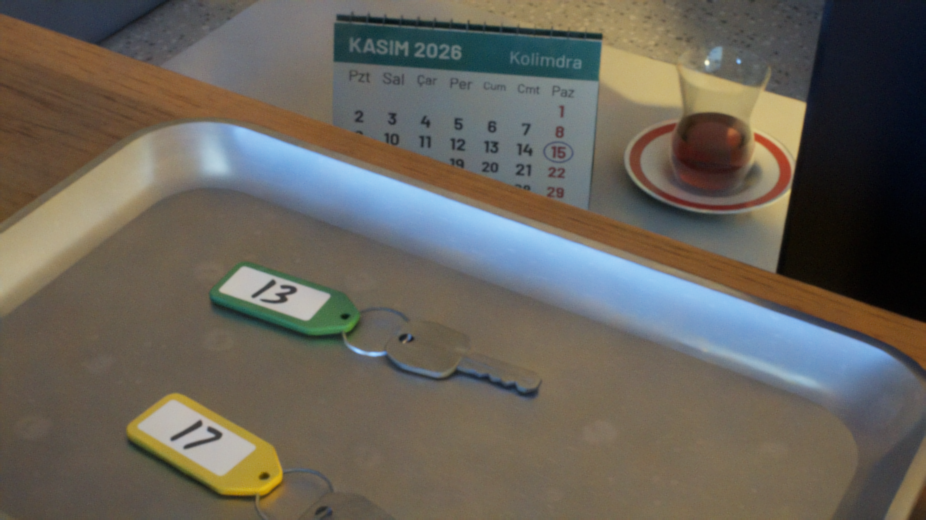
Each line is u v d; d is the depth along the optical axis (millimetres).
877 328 493
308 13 1164
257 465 431
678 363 474
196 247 519
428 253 517
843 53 578
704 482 433
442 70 907
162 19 2650
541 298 499
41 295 497
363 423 451
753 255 924
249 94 1068
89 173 526
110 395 459
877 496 417
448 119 918
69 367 469
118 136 580
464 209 513
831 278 639
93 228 523
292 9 1169
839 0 567
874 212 609
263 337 482
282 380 466
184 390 461
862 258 624
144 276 506
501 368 467
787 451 443
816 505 426
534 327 487
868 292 632
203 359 473
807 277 645
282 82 1081
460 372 469
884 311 501
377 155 572
